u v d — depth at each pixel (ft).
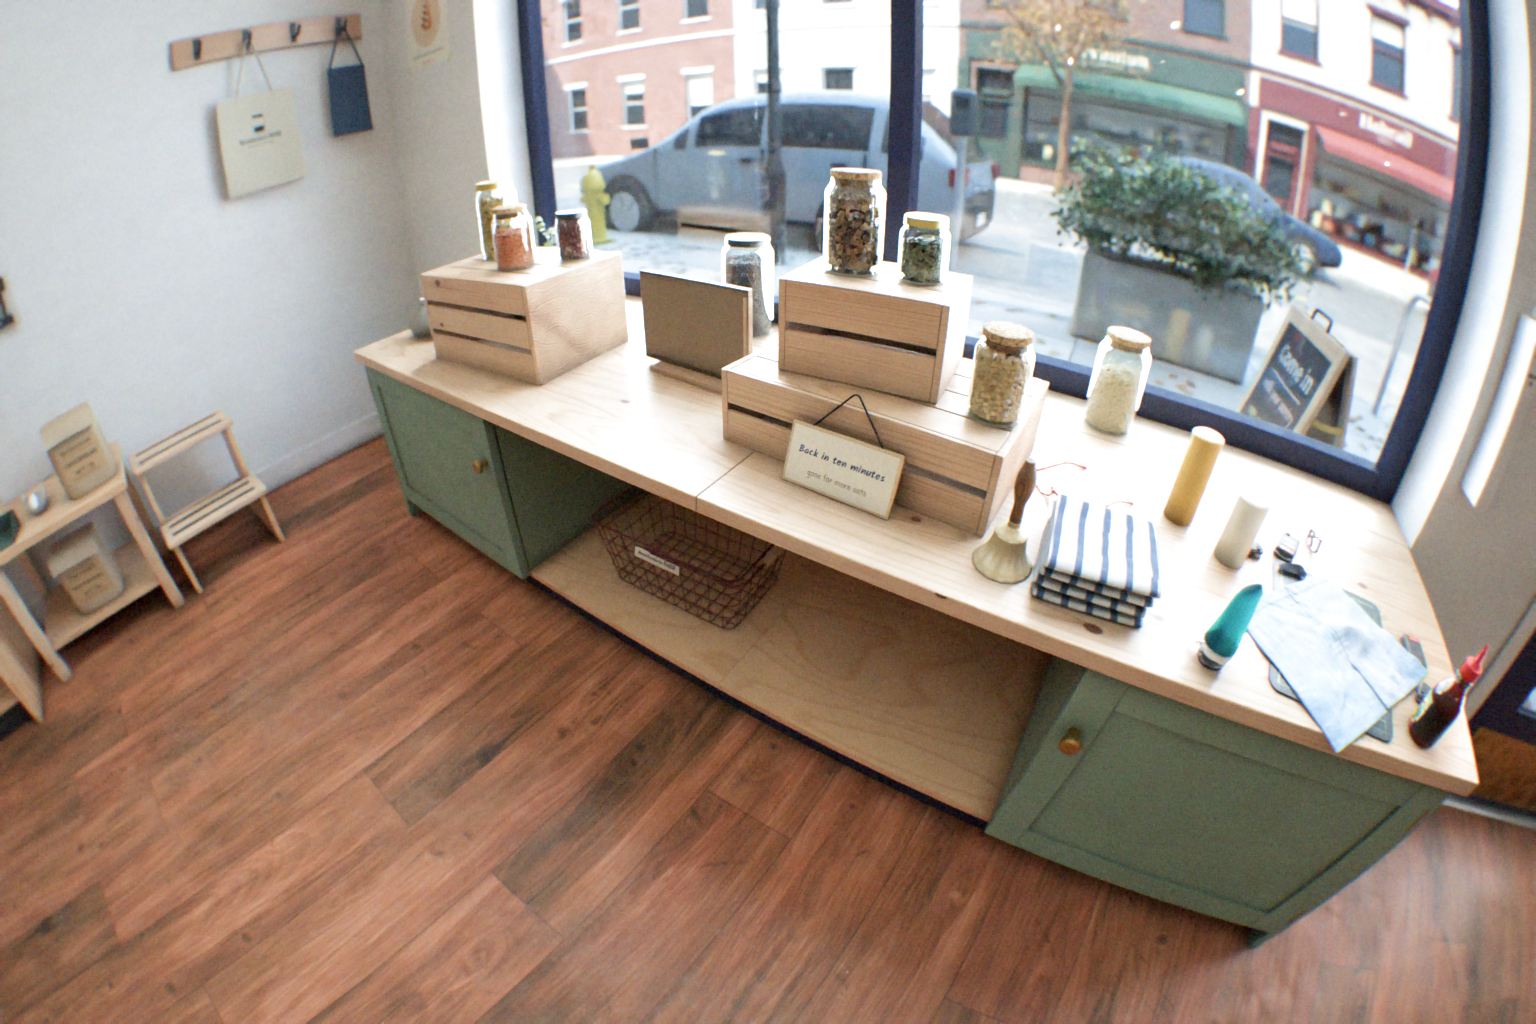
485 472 4.389
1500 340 1.308
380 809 3.236
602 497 5.352
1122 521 2.299
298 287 6.205
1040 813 2.514
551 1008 2.261
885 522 2.720
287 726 3.709
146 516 5.063
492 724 3.906
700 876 2.977
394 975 2.294
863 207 2.769
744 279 4.547
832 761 3.617
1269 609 1.935
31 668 3.422
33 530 3.279
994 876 2.779
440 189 6.349
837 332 3.578
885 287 2.785
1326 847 1.456
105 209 3.983
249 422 6.139
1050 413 3.595
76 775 2.818
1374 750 1.213
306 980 2.133
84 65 3.147
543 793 3.451
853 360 2.921
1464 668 0.982
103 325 4.342
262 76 4.883
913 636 4.106
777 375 3.121
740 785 3.505
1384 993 1.009
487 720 3.934
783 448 3.161
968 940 2.470
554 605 4.957
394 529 5.885
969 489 2.913
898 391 2.864
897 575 2.412
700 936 2.656
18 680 3.014
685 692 4.169
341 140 5.992
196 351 5.360
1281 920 1.663
